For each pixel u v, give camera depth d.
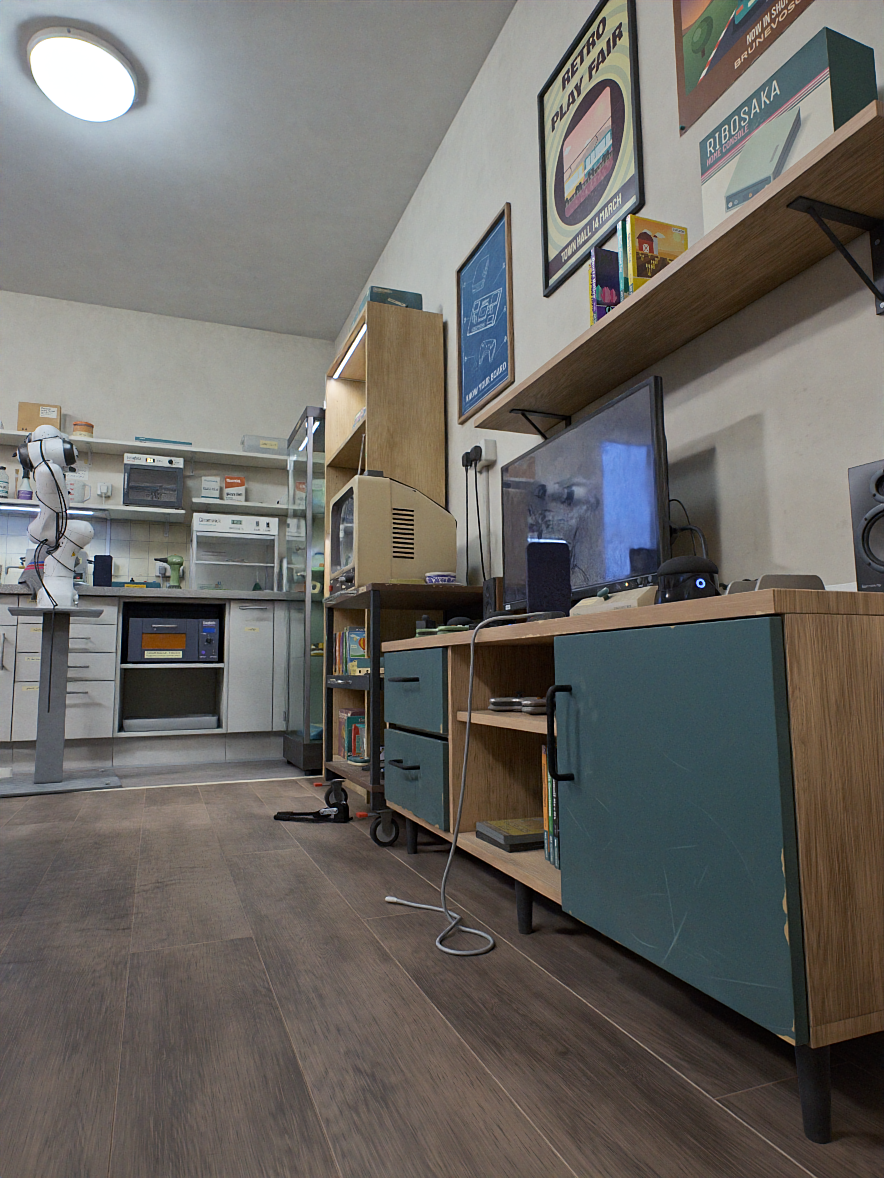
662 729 0.828
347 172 3.112
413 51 2.508
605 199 1.809
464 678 1.485
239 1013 0.967
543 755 1.251
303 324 4.468
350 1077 0.812
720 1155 0.675
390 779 1.789
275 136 2.899
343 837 1.988
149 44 2.469
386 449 2.656
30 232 3.509
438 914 1.352
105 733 3.451
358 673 2.377
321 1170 0.661
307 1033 0.912
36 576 3.360
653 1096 0.769
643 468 1.348
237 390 4.440
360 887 1.526
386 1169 0.661
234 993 1.028
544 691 1.547
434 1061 0.843
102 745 3.499
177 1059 0.854
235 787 2.878
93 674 3.461
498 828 1.351
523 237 2.229
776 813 0.673
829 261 1.191
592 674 0.964
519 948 1.182
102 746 3.499
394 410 2.685
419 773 1.596
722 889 0.733
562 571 1.425
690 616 0.798
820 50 1.037
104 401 4.159
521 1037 0.896
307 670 3.201
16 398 3.998
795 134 1.071
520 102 2.278
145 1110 0.755
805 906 0.663
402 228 3.399
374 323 2.695
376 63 2.556
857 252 1.143
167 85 2.641
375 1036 0.902
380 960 1.140
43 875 1.644
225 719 3.671
